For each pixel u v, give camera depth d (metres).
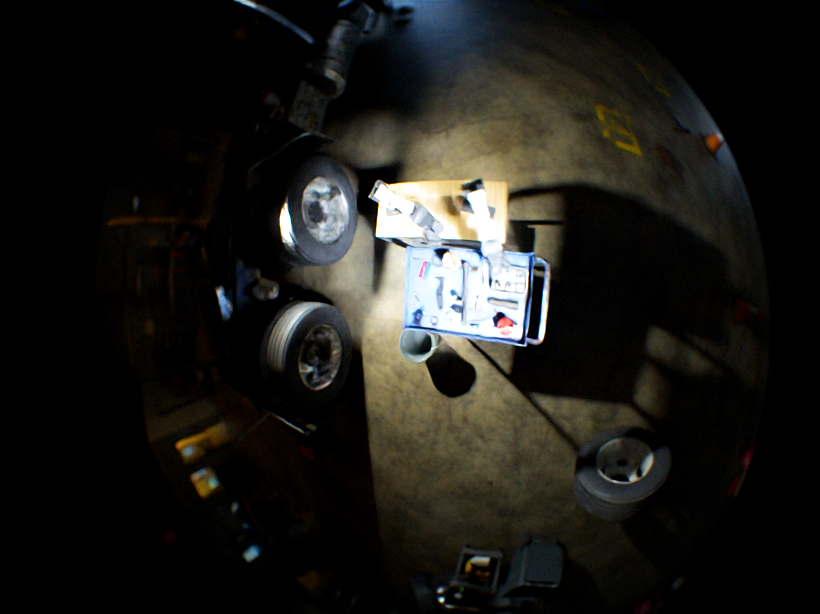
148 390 4.667
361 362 2.595
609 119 0.979
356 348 2.593
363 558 3.665
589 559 1.583
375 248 2.300
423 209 0.892
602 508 0.904
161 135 2.306
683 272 0.955
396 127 1.963
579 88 1.004
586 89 0.964
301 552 4.239
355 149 2.208
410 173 2.010
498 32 1.081
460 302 1.227
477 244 1.658
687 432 0.960
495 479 2.129
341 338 2.259
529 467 1.952
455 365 2.143
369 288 2.401
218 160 4.054
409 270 1.310
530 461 1.942
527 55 1.101
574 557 1.711
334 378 2.225
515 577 1.466
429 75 1.656
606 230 1.354
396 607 4.026
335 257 1.986
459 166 1.807
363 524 3.264
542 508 1.919
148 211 4.071
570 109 1.169
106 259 2.436
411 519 2.745
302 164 1.386
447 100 1.676
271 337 1.672
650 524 1.086
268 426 3.947
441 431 2.311
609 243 1.364
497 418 2.040
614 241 1.336
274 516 4.813
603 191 1.280
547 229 1.604
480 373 2.053
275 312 1.827
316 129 1.642
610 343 1.490
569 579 1.723
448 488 2.393
